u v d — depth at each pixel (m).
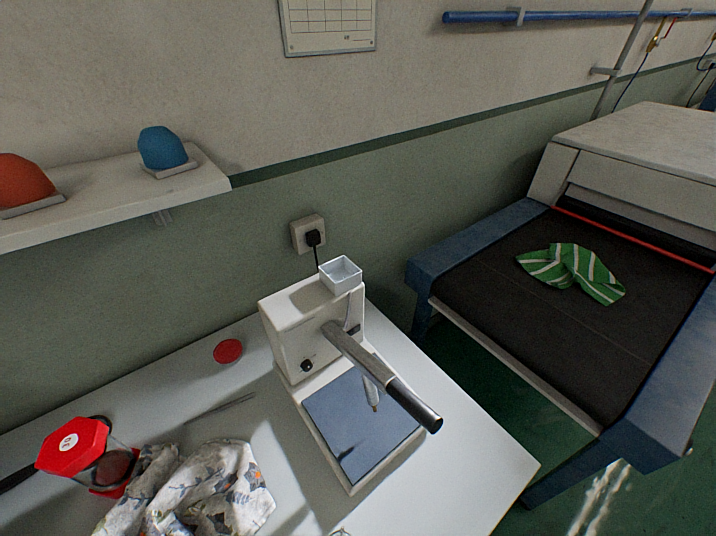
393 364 0.744
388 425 0.592
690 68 2.260
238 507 0.504
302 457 0.590
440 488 0.553
